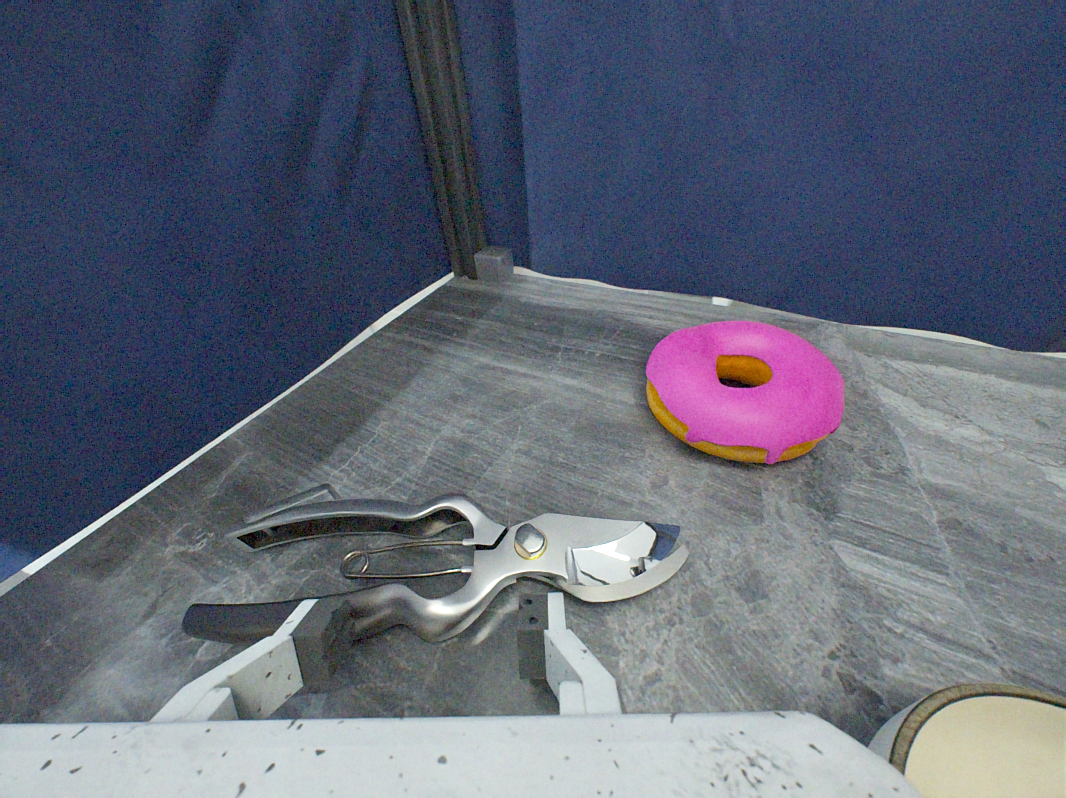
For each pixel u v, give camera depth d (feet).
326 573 0.556
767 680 0.431
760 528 0.565
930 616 0.467
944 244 0.787
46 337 0.545
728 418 0.586
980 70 0.625
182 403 0.714
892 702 0.410
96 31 0.512
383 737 0.242
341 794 0.213
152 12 0.556
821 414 0.582
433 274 1.261
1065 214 0.693
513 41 0.912
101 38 0.518
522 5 0.854
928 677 0.423
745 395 0.604
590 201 1.064
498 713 0.424
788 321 0.970
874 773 0.206
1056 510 0.556
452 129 0.989
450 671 0.457
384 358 0.963
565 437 0.724
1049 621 0.455
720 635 0.466
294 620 0.383
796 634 0.462
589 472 0.660
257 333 0.797
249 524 0.545
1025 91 0.624
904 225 0.783
